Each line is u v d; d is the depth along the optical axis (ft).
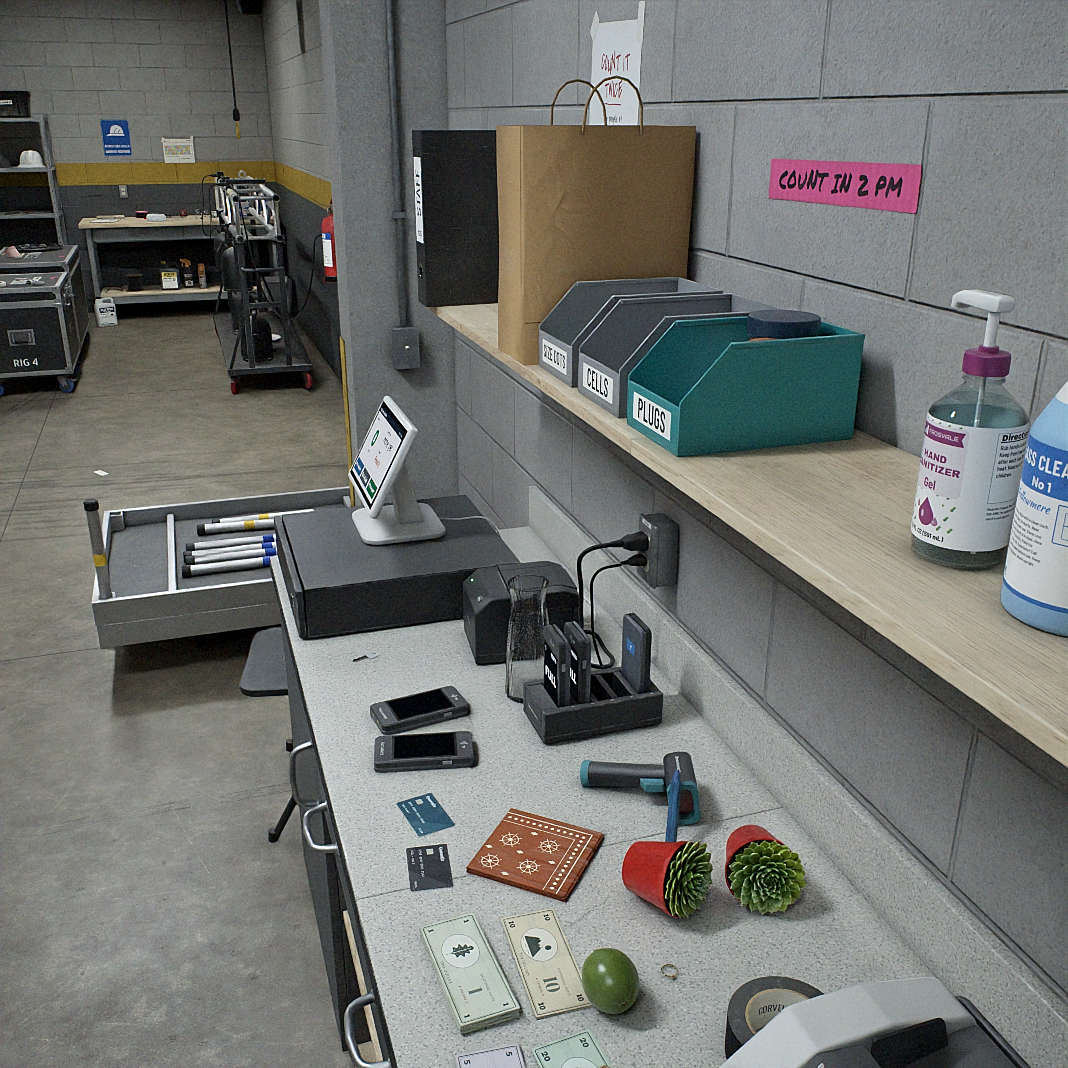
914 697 3.931
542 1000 3.778
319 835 6.470
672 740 5.370
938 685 3.790
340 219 9.488
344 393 10.448
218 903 8.547
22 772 10.250
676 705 5.689
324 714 5.599
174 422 21.978
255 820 9.556
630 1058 3.556
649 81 5.449
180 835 9.355
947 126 3.423
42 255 27.025
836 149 4.002
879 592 2.669
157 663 12.296
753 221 4.632
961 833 3.763
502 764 5.169
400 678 5.959
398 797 4.918
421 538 6.950
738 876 4.166
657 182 4.999
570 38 6.405
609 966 3.673
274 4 29.413
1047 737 2.095
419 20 8.977
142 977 7.812
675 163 4.998
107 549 13.038
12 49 31.112
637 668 5.423
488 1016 3.666
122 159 33.019
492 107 8.058
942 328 3.556
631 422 4.081
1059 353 3.091
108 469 19.048
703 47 4.876
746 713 5.085
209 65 32.871
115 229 31.881
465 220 6.541
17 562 15.073
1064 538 2.363
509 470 8.756
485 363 9.085
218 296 30.310
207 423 21.909
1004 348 3.296
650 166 4.962
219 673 12.077
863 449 3.818
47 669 12.159
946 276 3.508
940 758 3.827
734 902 4.263
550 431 7.624
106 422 21.972
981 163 3.299
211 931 8.253
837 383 3.829
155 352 28.492
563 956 3.976
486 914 4.197
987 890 3.665
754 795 4.935
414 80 9.131
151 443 20.565
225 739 10.797
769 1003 3.645
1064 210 3.014
